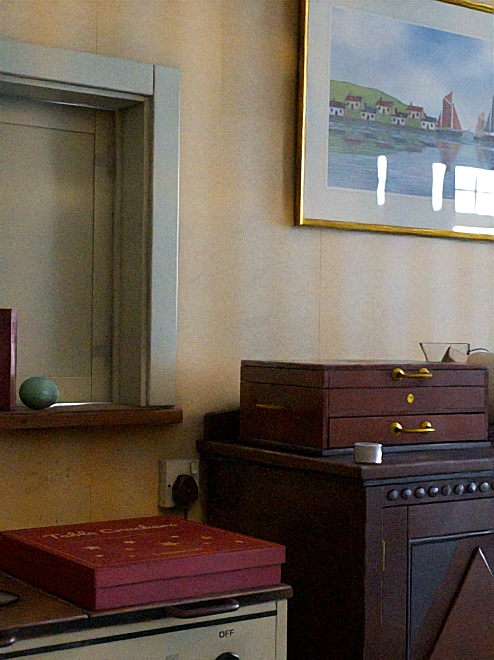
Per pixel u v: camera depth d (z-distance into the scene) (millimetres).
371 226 2442
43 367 2148
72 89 2063
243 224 2279
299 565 1962
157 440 2172
